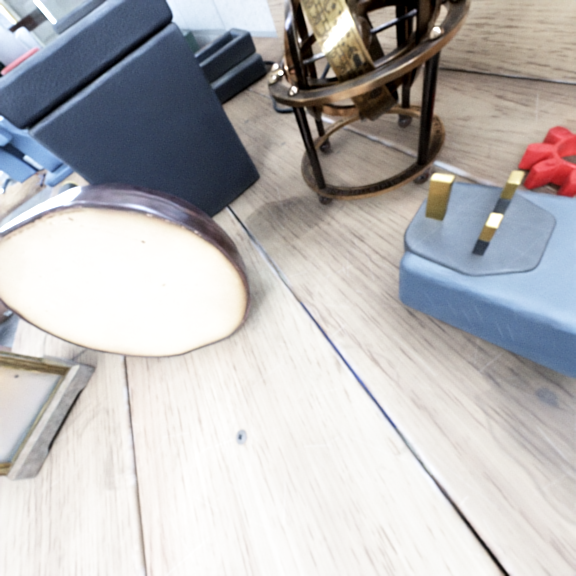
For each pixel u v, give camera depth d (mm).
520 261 91
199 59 454
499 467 100
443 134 179
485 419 109
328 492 116
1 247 103
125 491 152
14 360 172
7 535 166
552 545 87
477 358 121
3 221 4069
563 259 88
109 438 175
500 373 115
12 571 153
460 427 111
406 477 109
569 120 168
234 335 180
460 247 102
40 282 119
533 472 96
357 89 120
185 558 124
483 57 214
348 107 183
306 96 135
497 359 118
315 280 178
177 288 136
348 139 248
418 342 134
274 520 119
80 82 156
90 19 144
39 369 184
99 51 153
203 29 856
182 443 154
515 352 111
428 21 120
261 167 282
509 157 171
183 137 206
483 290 94
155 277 128
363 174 215
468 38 215
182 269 127
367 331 147
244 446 140
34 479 181
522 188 156
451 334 130
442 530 98
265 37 549
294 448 131
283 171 262
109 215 101
